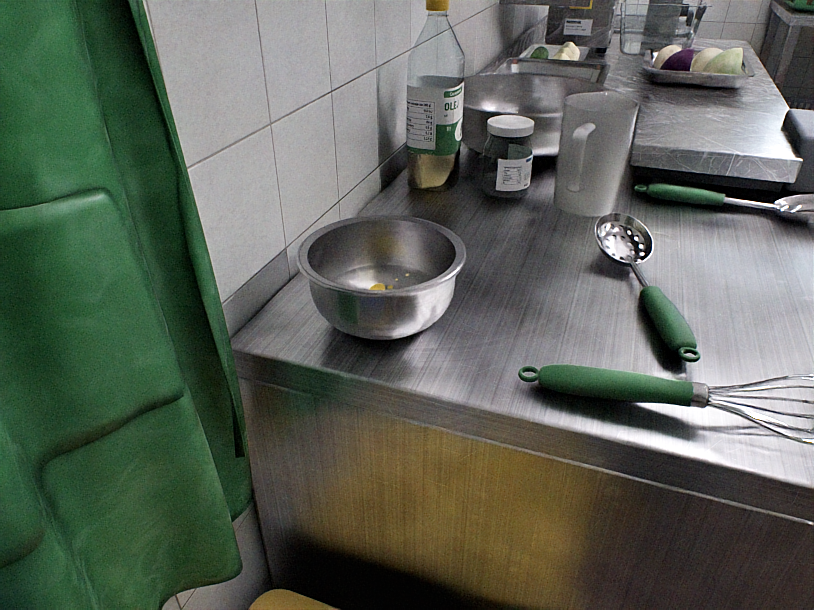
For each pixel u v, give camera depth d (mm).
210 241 597
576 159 1096
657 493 528
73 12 340
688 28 2403
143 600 516
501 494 599
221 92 570
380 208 919
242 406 608
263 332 648
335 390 604
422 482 631
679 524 538
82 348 382
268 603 753
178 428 474
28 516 343
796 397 556
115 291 391
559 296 705
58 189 340
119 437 437
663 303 645
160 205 459
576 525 585
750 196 949
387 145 1000
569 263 771
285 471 707
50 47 322
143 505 487
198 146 554
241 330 651
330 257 680
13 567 348
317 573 804
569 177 1022
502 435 557
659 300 651
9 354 359
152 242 470
